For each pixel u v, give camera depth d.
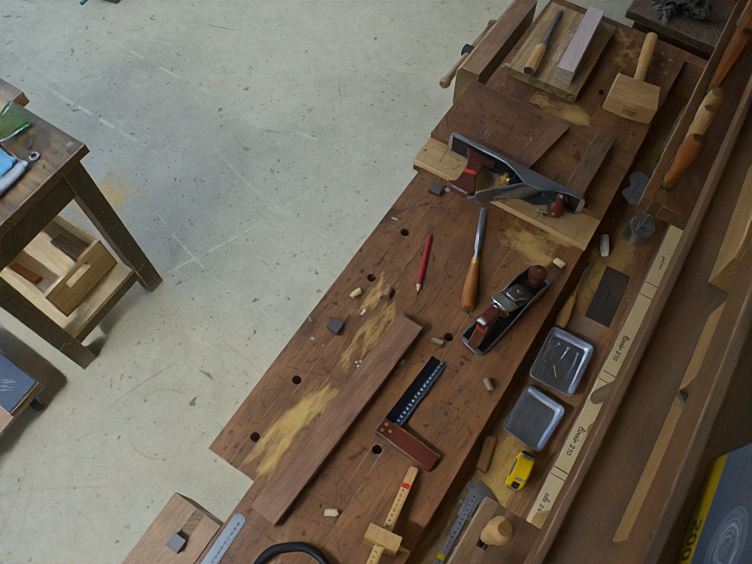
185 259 2.338
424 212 1.408
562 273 1.333
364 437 1.170
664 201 0.874
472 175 1.380
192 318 2.223
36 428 2.031
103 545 1.858
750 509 0.216
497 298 1.186
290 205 2.452
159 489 1.941
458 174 1.436
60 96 2.747
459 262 1.347
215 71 2.805
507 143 1.456
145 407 2.068
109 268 2.103
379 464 1.146
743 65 1.008
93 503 1.918
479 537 0.666
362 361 1.215
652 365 0.541
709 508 0.252
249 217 2.426
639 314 1.278
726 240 0.588
